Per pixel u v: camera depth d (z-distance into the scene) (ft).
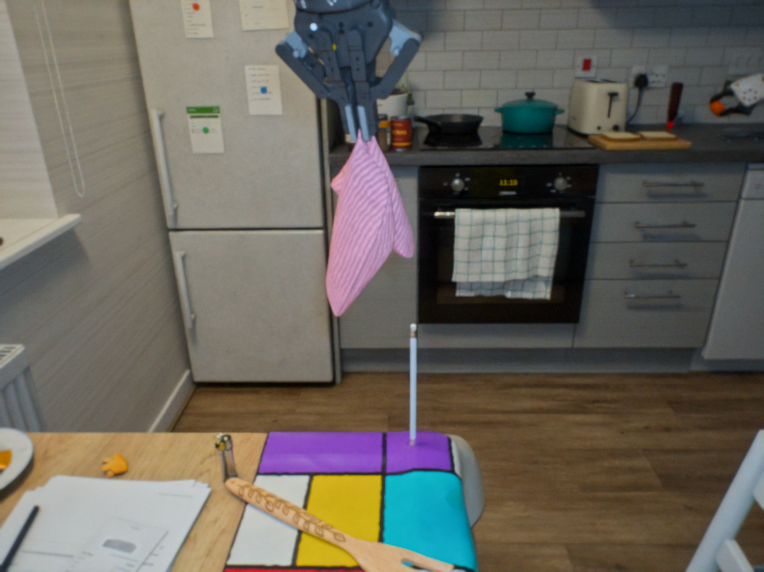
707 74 7.679
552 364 7.577
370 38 1.502
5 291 3.946
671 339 7.149
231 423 6.725
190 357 7.158
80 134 4.893
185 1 5.564
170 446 2.632
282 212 6.385
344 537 2.090
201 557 2.066
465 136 7.080
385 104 6.655
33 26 4.267
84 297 4.941
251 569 2.010
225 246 6.560
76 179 4.828
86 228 4.979
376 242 1.708
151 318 6.283
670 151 6.119
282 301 6.817
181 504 2.274
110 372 5.380
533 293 6.663
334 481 2.404
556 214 6.186
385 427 6.609
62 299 4.616
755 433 6.403
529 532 5.185
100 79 5.229
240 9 5.580
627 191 6.431
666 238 6.636
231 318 6.922
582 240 6.519
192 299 6.835
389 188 1.716
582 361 7.548
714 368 7.560
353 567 2.012
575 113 7.184
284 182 6.251
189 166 6.207
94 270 5.106
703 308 6.973
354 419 6.756
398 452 2.533
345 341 7.272
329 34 1.500
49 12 4.465
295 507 2.213
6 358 3.492
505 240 6.266
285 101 5.917
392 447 2.569
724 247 6.662
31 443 2.575
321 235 6.484
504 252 6.326
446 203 6.387
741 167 6.297
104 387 5.268
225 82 5.857
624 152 6.134
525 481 5.776
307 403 7.067
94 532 2.152
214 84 5.868
